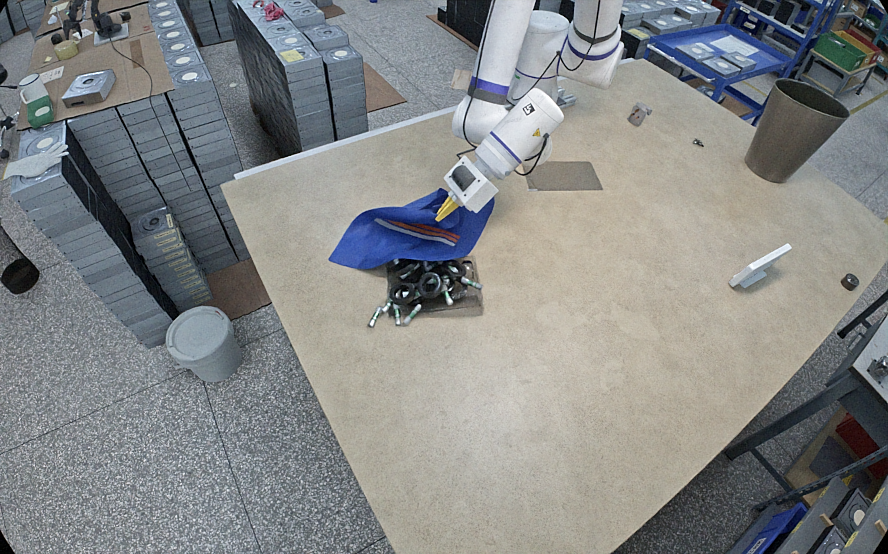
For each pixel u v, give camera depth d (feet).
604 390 3.042
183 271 6.117
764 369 3.192
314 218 3.939
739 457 5.640
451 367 3.095
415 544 2.393
